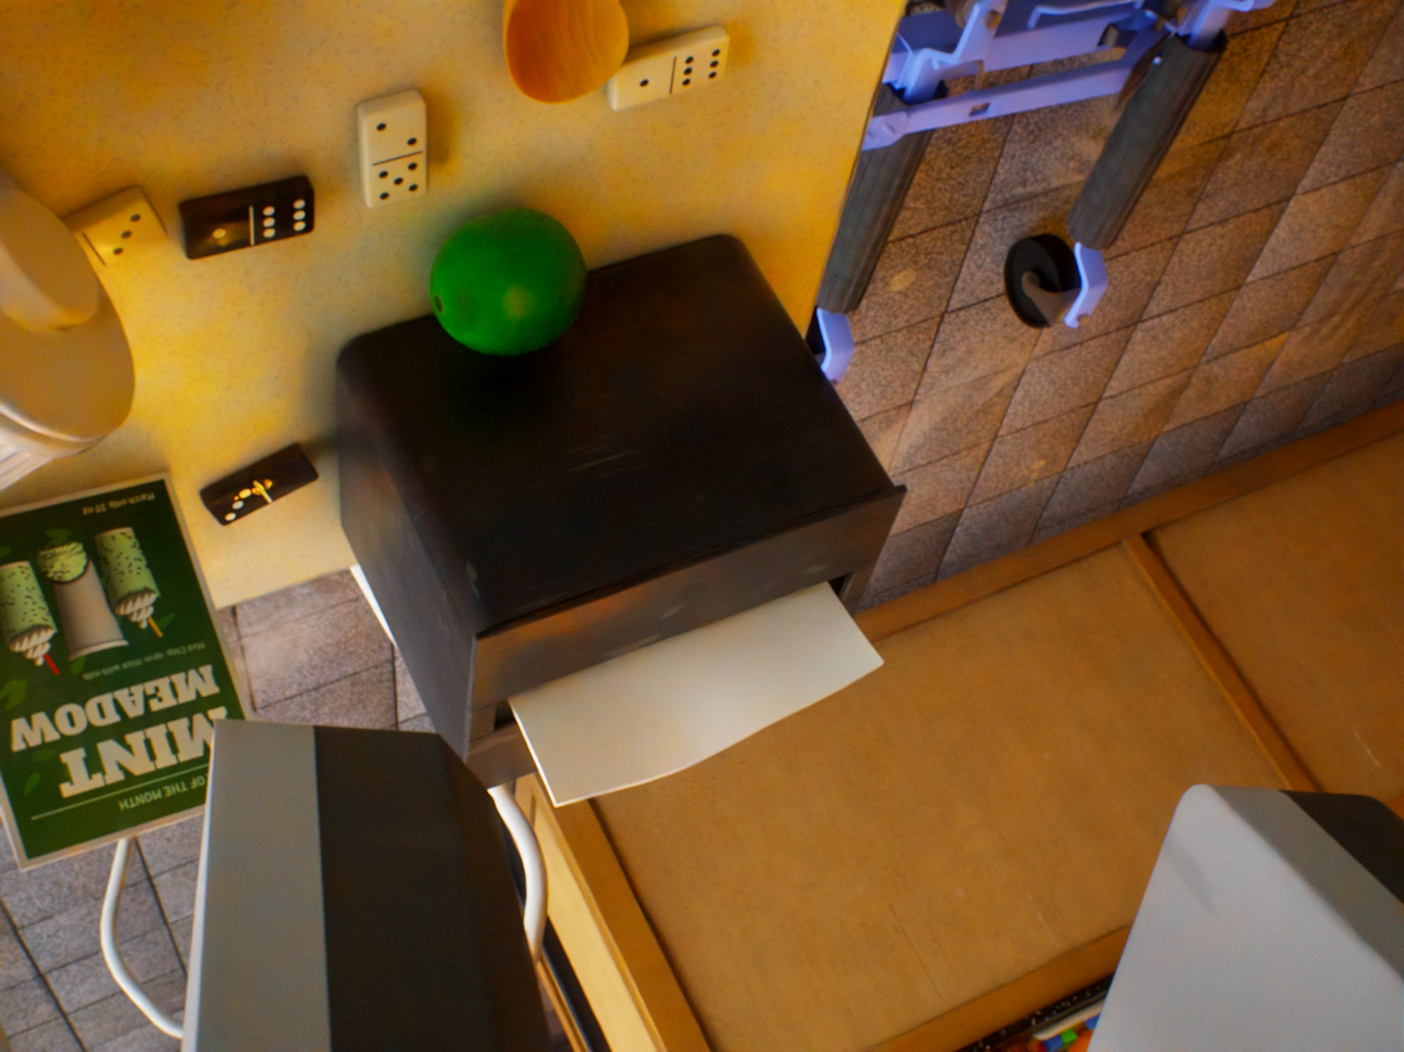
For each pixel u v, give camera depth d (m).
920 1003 2.983
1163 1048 0.069
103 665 0.736
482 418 0.741
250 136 0.638
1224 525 3.544
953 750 3.223
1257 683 3.373
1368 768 3.312
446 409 0.740
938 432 2.867
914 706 3.258
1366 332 3.353
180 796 0.732
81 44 0.574
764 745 3.182
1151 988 0.070
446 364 0.752
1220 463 3.555
